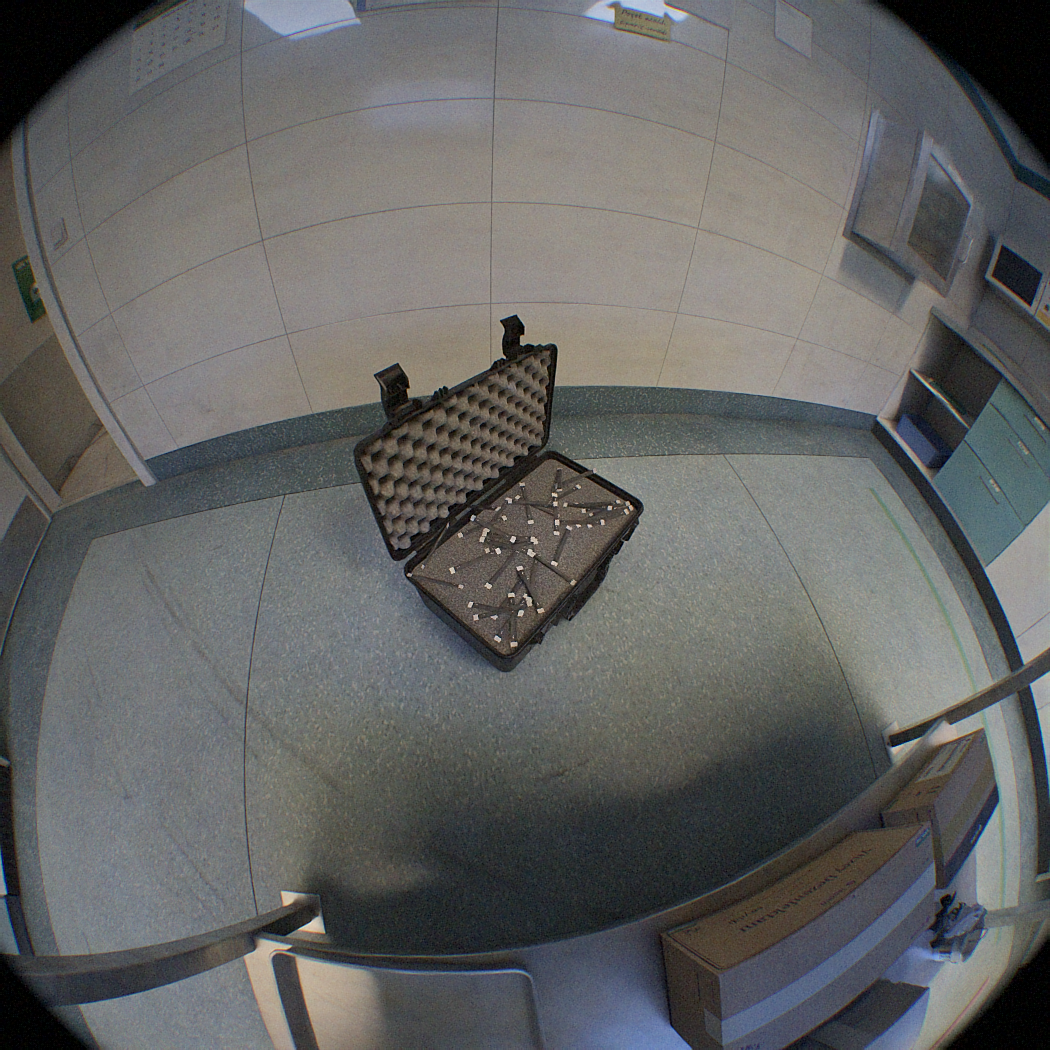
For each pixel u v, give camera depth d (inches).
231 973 11.08
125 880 12.75
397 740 26.71
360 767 25.14
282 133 15.23
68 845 11.28
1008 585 27.62
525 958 12.04
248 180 18.00
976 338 31.79
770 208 26.34
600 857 21.83
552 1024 9.08
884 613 33.93
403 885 19.93
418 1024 8.62
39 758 15.53
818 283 34.28
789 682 29.70
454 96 16.67
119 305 21.05
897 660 30.05
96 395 27.34
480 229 29.34
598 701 29.25
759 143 19.21
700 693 29.52
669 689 29.80
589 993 10.44
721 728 27.58
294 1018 6.68
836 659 30.79
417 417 23.09
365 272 30.67
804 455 51.09
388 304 34.35
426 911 18.82
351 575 35.23
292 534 37.84
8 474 24.05
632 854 21.85
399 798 24.03
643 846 22.19
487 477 32.85
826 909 7.80
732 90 13.99
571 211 28.59
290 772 24.06
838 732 26.17
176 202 15.87
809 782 23.75
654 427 51.06
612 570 36.70
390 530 26.40
